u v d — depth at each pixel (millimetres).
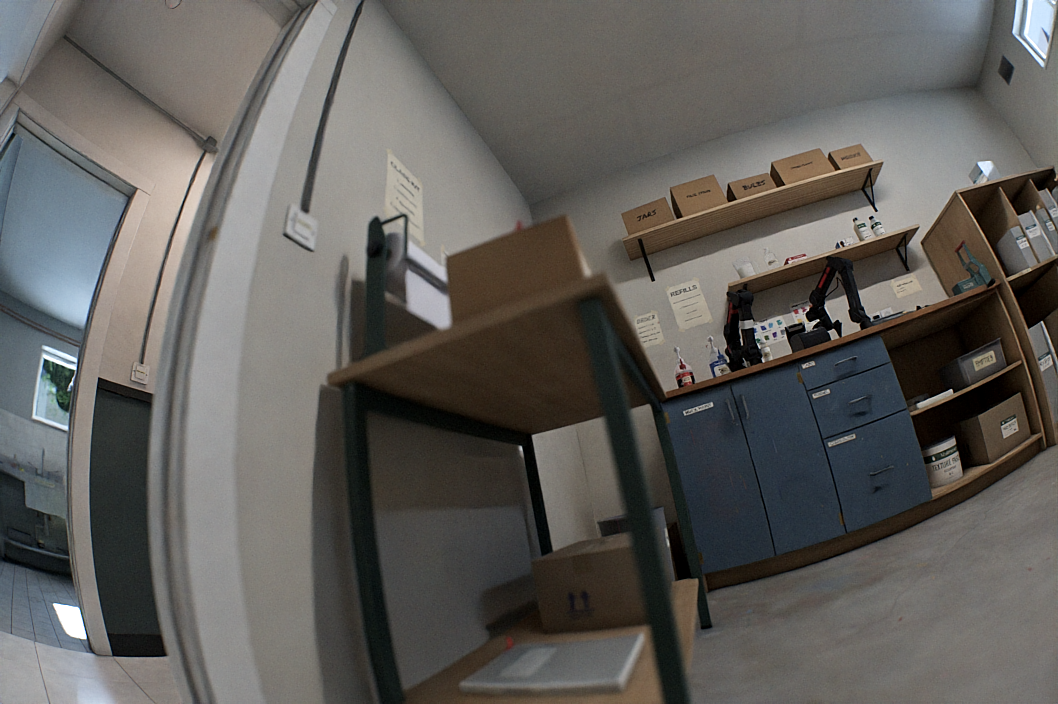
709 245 2513
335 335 857
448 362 772
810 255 2254
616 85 2221
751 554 1494
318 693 494
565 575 957
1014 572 467
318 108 959
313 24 951
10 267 1537
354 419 739
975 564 658
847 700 461
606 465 2354
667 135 2654
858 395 1509
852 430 1481
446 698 581
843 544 1408
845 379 1549
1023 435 1150
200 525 435
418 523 922
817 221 2290
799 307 2200
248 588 479
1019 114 1537
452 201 1710
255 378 628
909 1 1435
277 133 772
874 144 2256
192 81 1457
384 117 1314
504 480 1412
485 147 2455
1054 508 538
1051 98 981
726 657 861
